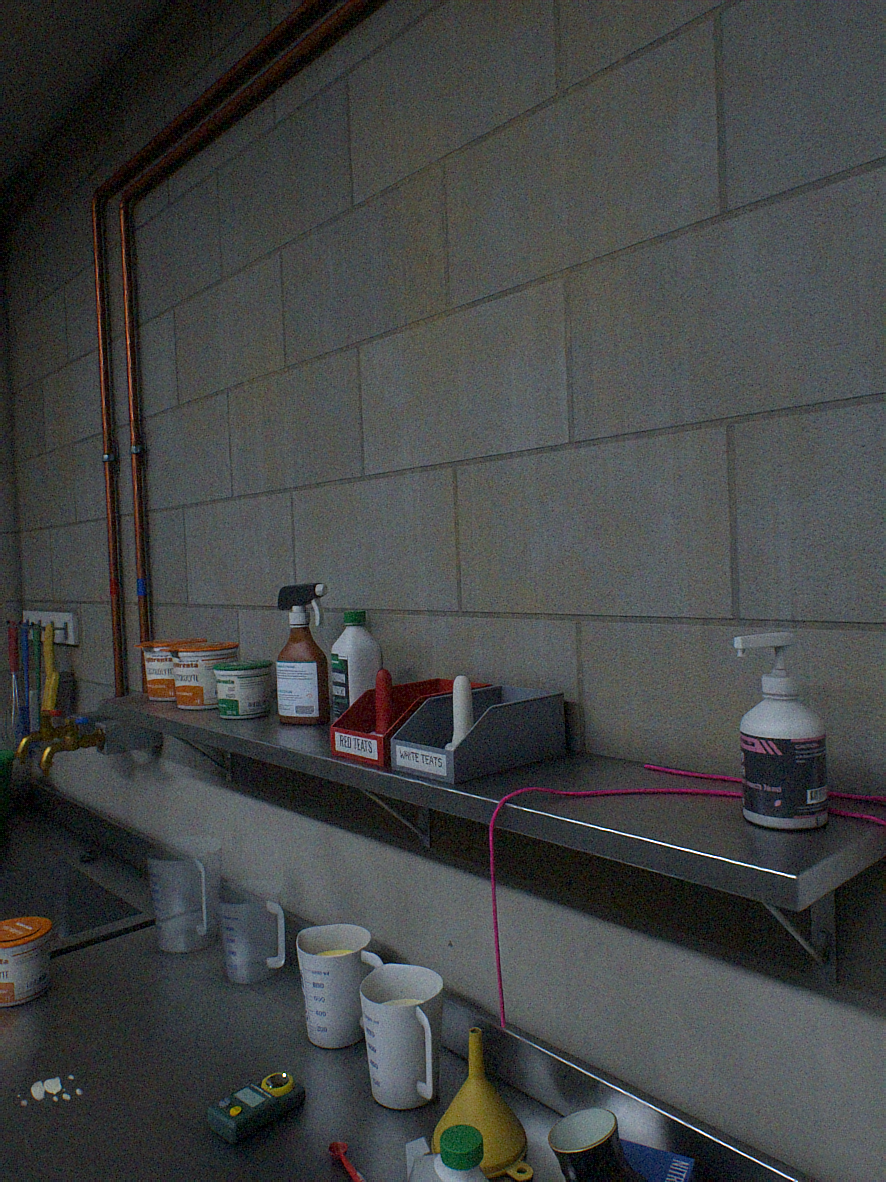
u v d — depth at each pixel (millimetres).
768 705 812
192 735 1453
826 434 887
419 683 1278
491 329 1229
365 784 1099
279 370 1643
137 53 2031
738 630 970
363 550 1475
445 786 991
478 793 957
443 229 1292
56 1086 1287
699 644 1007
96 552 2364
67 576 2539
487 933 1294
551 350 1150
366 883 1514
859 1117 895
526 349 1182
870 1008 882
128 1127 1187
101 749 2019
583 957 1159
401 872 1440
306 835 1650
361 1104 1217
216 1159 1116
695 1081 1039
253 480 1733
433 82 1293
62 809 2608
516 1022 1257
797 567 917
